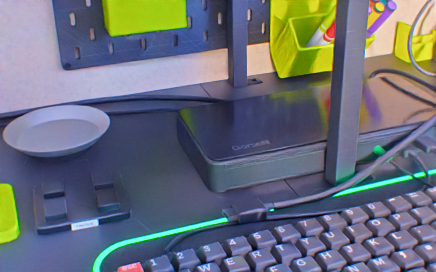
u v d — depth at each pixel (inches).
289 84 30.35
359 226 16.92
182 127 23.59
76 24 27.09
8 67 27.34
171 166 23.12
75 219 19.51
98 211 19.89
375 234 16.81
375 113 23.69
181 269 15.61
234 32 28.80
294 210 19.96
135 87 29.90
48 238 19.14
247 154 20.95
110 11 25.80
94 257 18.22
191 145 22.62
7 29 26.64
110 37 27.89
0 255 18.41
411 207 17.87
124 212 19.81
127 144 24.84
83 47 27.64
